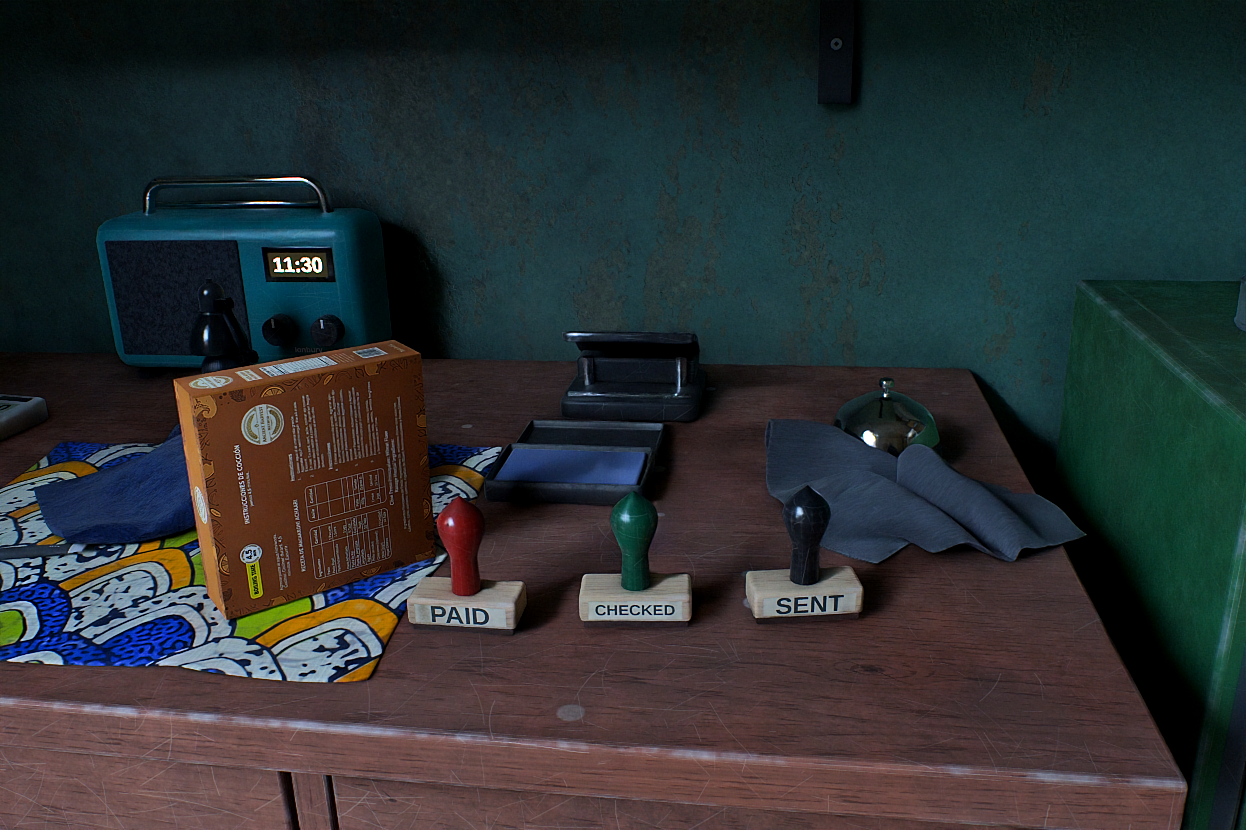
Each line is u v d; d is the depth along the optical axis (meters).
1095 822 0.455
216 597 0.595
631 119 0.981
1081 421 0.912
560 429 0.861
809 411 0.896
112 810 0.573
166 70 1.029
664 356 0.925
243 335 0.906
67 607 0.608
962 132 0.943
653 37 0.955
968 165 0.952
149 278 0.981
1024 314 0.988
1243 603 0.601
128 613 0.600
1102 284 0.916
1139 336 0.770
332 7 0.987
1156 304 0.846
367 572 0.631
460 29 0.977
